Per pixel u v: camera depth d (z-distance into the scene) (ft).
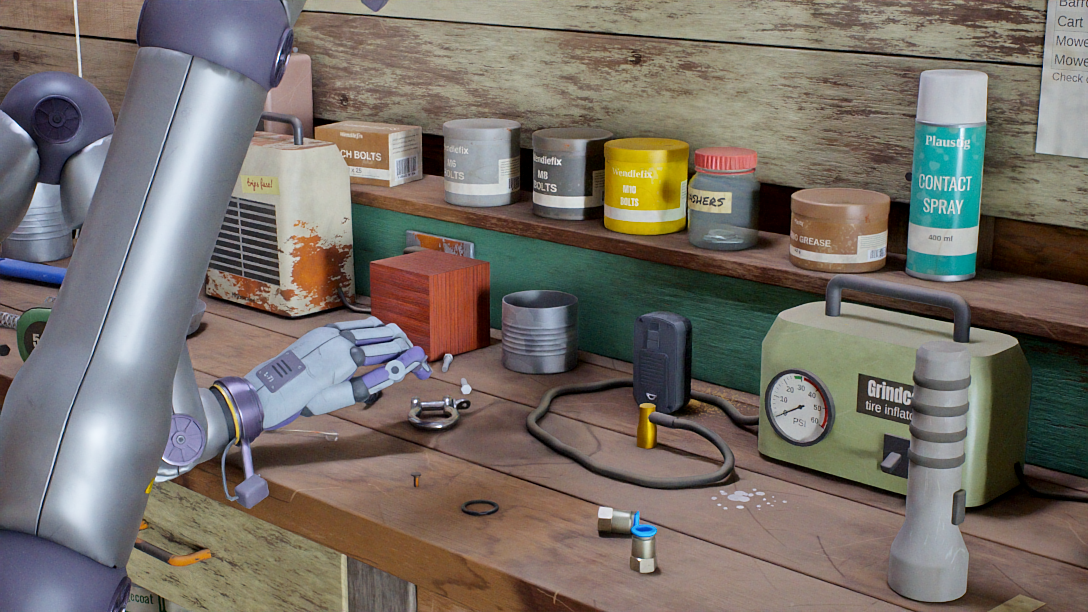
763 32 5.643
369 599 4.657
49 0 8.859
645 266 5.714
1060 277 5.431
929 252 5.075
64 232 7.528
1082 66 4.859
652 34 5.987
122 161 3.253
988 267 5.568
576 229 5.875
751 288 5.407
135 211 3.222
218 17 3.251
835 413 4.630
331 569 4.731
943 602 3.877
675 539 4.257
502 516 4.415
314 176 6.378
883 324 4.698
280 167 6.333
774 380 4.735
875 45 5.345
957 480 3.838
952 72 5.009
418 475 4.621
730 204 5.460
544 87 6.416
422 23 6.834
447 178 6.354
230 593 5.137
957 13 5.118
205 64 3.255
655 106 6.042
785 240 5.686
